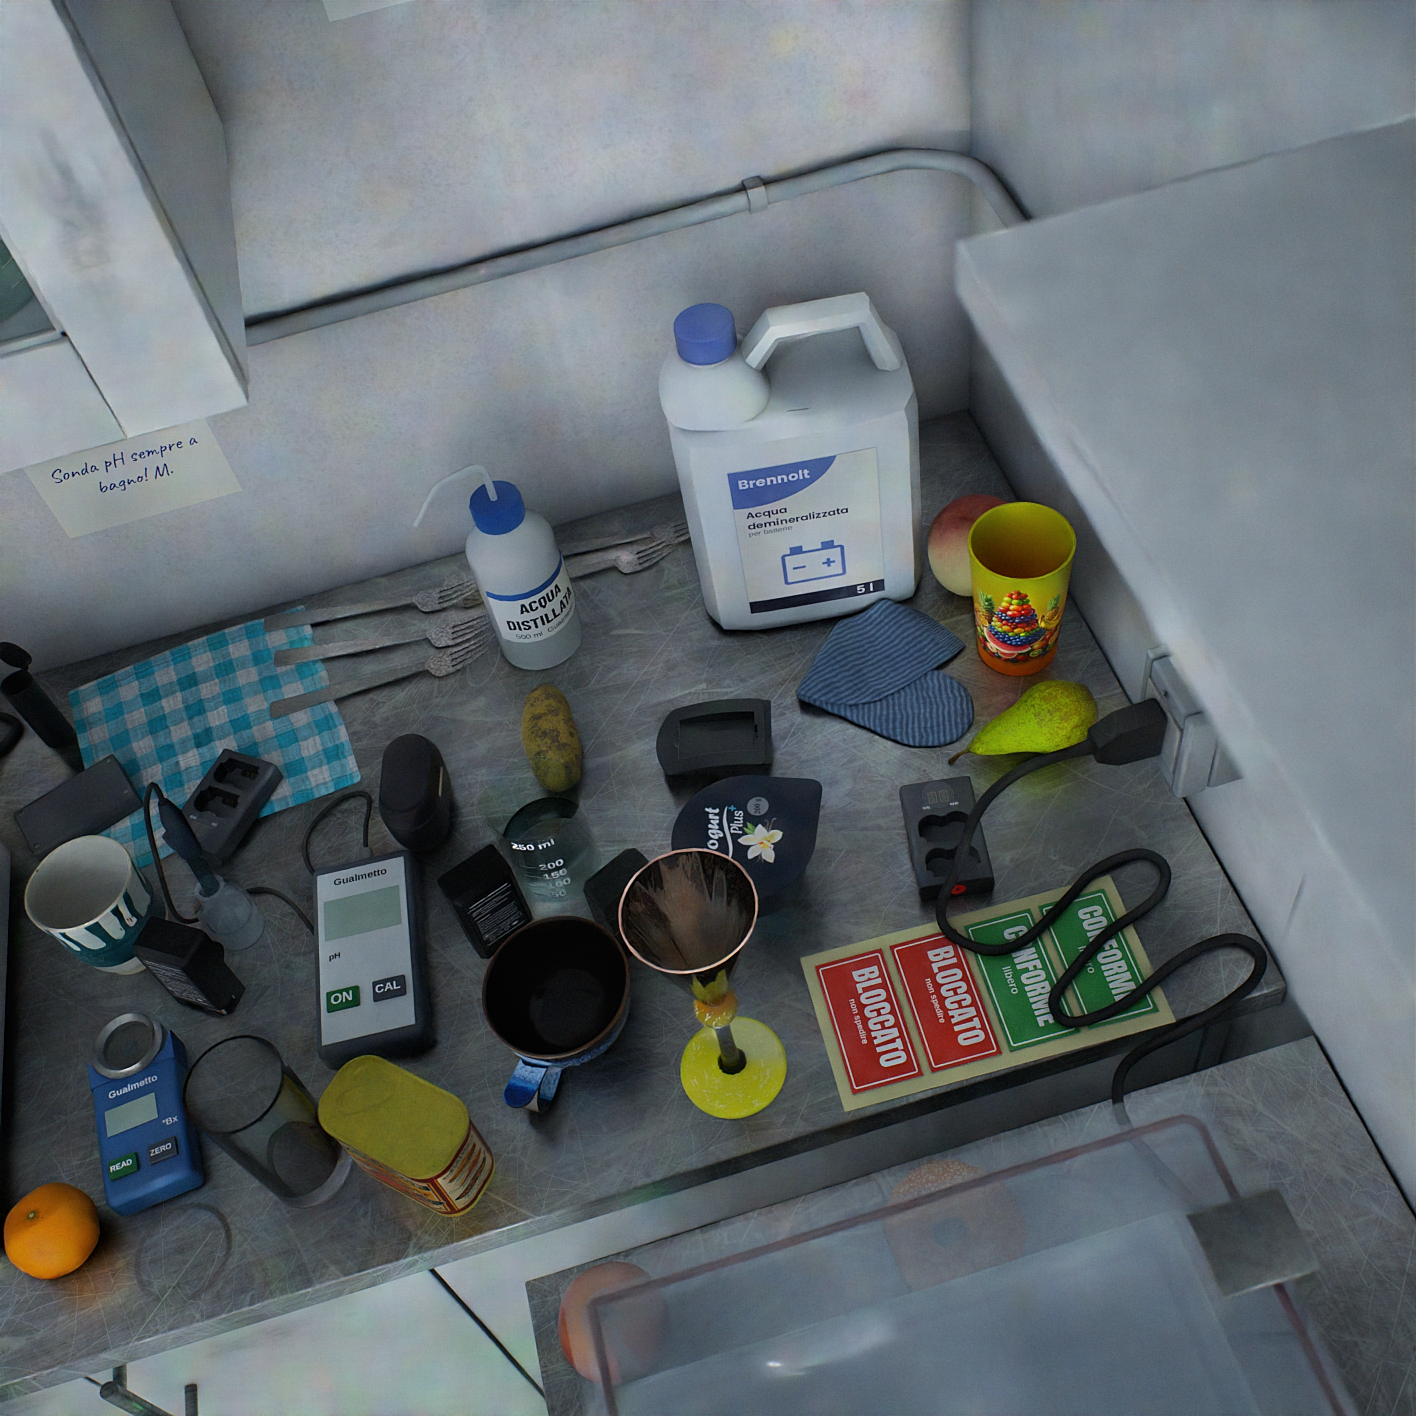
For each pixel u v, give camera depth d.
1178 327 0.383
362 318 1.188
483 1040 1.100
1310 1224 0.951
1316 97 0.705
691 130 1.139
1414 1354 0.899
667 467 1.389
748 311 1.279
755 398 1.128
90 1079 1.091
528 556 1.204
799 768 1.207
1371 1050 0.947
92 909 1.175
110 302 0.787
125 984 1.167
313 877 1.168
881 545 1.224
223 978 1.117
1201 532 0.342
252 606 1.387
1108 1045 1.045
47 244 0.755
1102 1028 1.044
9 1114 1.113
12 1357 1.005
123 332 0.802
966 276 0.414
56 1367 0.997
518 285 1.202
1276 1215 0.648
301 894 1.196
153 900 1.140
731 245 1.225
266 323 1.155
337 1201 1.041
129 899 1.104
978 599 1.184
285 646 1.355
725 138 1.151
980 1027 1.055
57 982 1.176
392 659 1.332
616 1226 1.171
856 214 1.234
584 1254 1.198
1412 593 0.324
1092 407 0.370
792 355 1.168
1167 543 0.341
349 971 1.111
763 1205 1.218
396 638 1.336
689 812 1.123
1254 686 0.315
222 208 0.944
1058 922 1.095
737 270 1.245
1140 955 1.073
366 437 1.276
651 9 1.061
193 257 0.811
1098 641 1.248
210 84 1.021
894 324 1.331
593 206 1.166
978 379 1.373
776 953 1.111
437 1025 1.112
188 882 1.216
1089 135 0.974
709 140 1.149
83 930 1.086
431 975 1.137
